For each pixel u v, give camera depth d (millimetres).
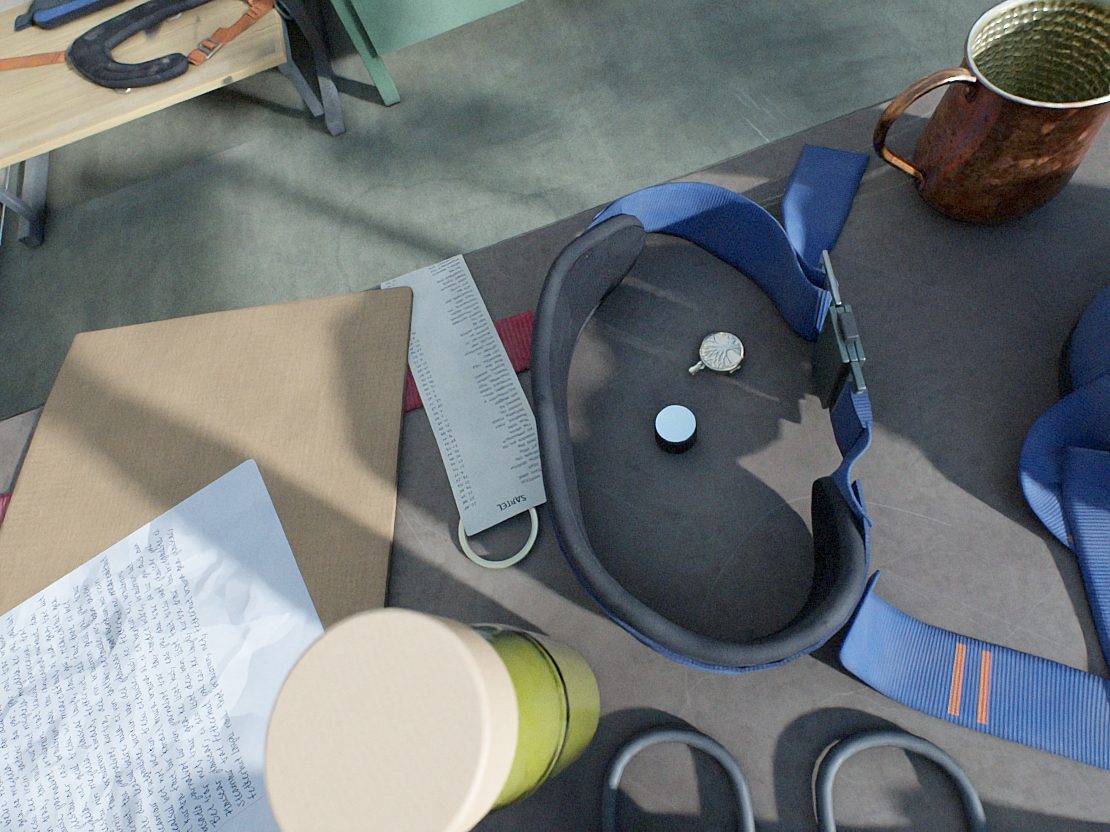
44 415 471
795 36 1452
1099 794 279
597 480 376
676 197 400
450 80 1615
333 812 149
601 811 310
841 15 1450
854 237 407
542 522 372
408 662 159
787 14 1483
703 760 311
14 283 1622
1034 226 387
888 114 333
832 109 1352
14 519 437
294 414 428
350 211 1503
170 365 466
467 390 414
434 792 146
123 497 428
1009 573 317
